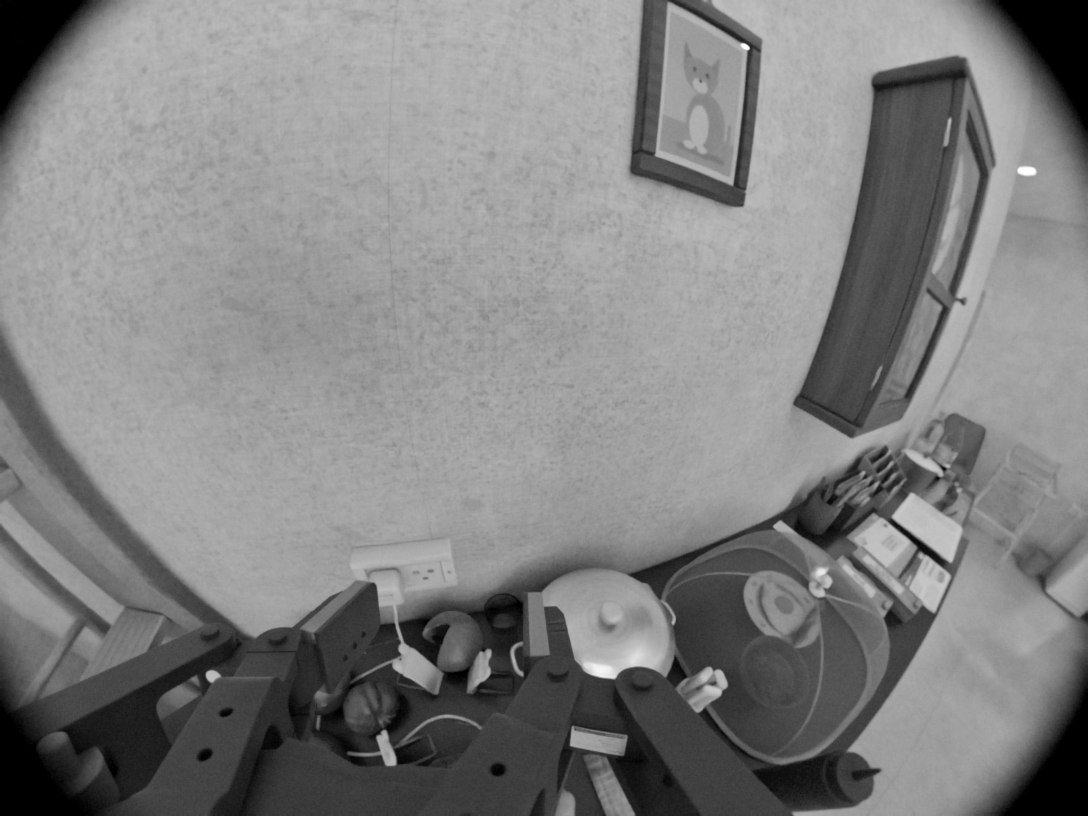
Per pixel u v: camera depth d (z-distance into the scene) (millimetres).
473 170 189
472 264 223
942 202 189
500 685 352
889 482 702
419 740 272
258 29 91
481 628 429
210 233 147
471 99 162
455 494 327
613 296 270
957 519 655
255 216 155
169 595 272
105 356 143
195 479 222
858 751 549
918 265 238
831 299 364
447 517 340
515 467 333
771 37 165
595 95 179
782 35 164
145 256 131
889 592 406
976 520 1436
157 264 138
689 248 266
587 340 284
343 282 200
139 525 216
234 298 174
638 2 140
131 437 179
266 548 287
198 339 175
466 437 297
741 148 213
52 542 125
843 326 356
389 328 227
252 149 132
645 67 164
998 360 1280
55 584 131
